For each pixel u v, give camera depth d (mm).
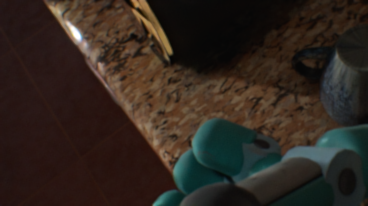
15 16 1862
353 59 286
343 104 300
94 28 425
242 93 355
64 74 1644
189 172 200
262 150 185
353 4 376
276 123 336
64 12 447
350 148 147
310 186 130
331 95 304
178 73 378
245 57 372
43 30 1784
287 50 366
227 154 185
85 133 1494
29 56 1728
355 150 146
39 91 1629
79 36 427
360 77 282
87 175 1412
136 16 394
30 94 1631
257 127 337
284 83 351
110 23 424
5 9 1897
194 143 190
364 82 283
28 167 1474
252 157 182
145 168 1382
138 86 380
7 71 1713
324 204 131
